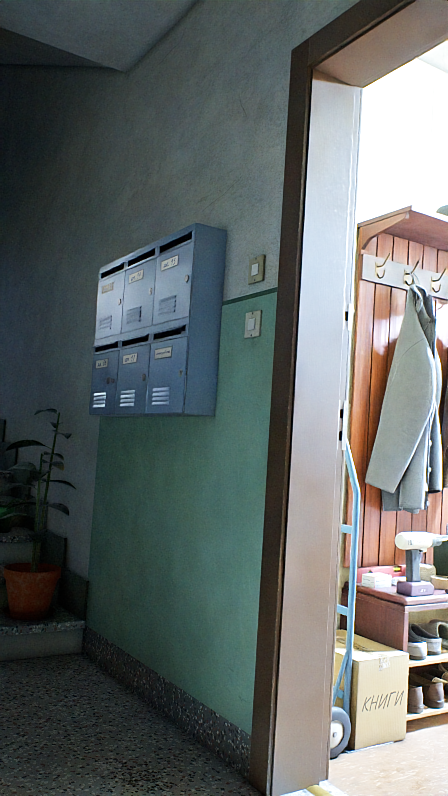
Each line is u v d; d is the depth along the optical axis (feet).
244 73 7.750
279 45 7.211
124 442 9.510
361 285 9.013
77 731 7.332
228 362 7.469
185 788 6.259
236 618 6.902
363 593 8.448
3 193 16.597
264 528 6.580
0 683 8.601
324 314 6.673
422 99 9.876
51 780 6.250
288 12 7.129
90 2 9.046
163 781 6.363
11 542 11.536
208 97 8.406
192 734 7.381
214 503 7.441
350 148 6.913
